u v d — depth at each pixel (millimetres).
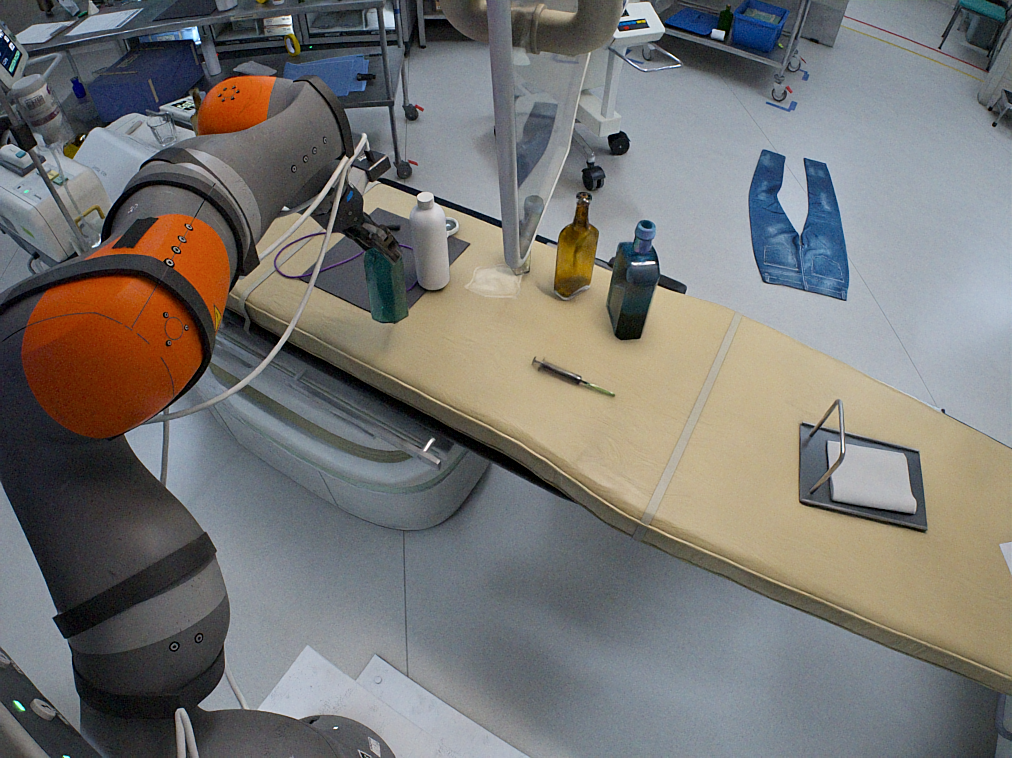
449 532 1750
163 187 461
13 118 663
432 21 3995
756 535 858
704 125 3180
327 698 841
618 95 3348
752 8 3467
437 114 3162
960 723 1388
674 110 3268
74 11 2208
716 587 1659
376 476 1426
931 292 2437
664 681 1502
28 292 346
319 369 1125
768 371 1046
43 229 937
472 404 990
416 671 1509
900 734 1385
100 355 342
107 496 402
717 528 865
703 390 1015
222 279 458
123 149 1424
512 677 1507
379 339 1069
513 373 1031
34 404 348
